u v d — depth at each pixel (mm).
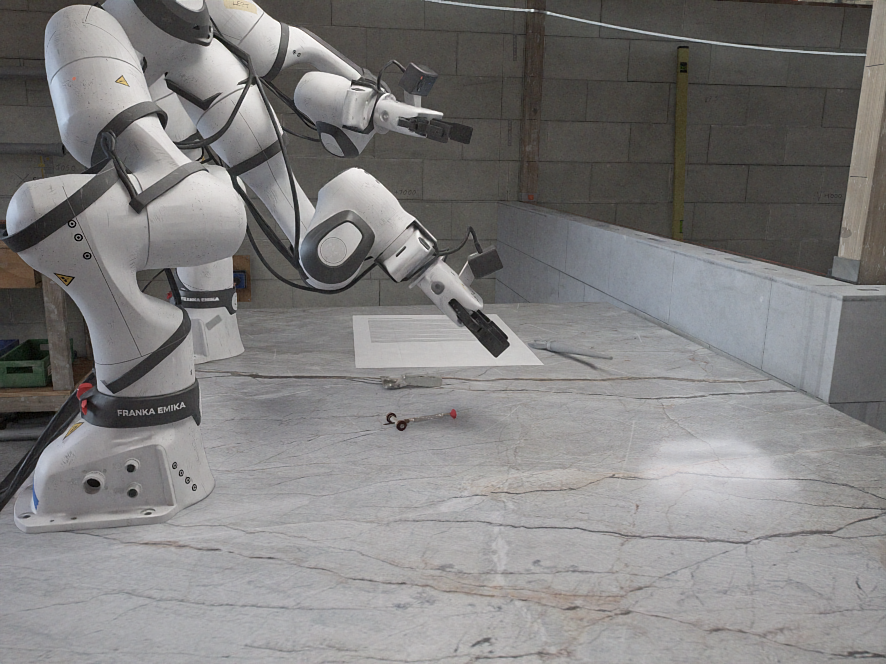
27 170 3510
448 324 1920
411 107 1370
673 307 1984
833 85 4040
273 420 1214
